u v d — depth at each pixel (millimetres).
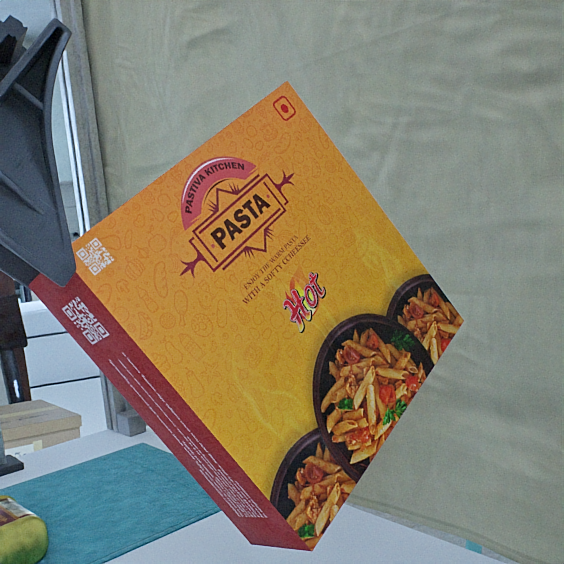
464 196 593
